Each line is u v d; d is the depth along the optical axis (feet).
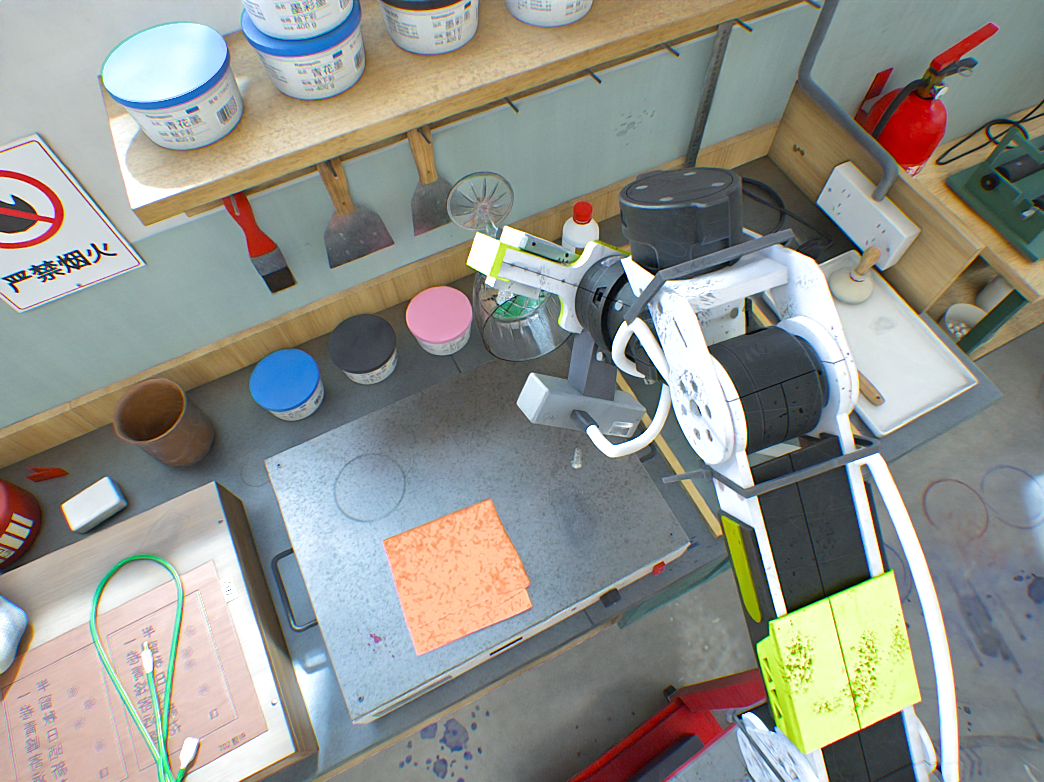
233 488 3.120
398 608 2.563
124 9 1.918
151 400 3.071
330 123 1.886
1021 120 5.266
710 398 0.949
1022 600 5.448
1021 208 4.598
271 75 1.900
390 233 3.221
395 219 3.159
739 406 0.932
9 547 2.882
